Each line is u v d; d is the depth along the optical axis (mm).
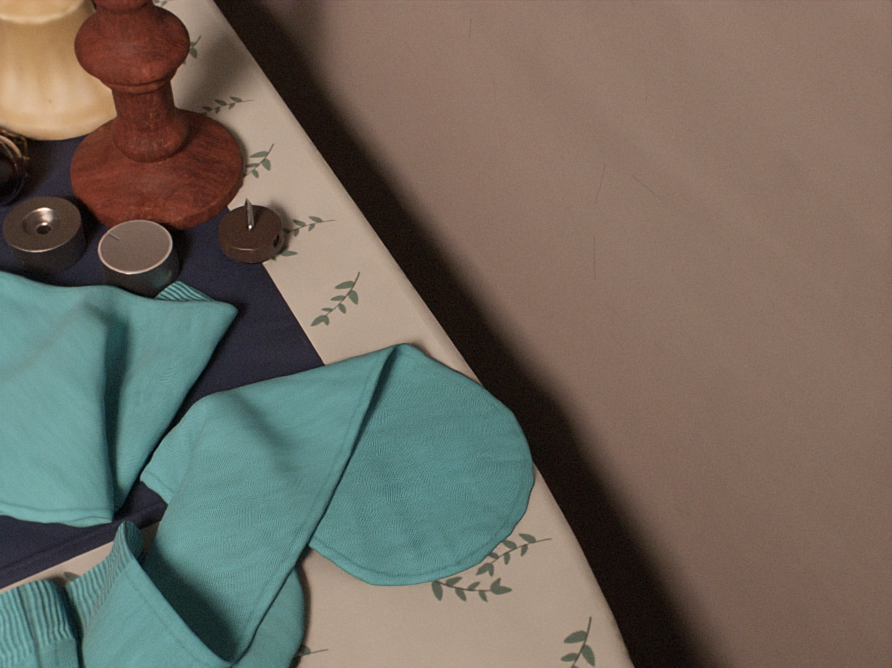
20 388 427
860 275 329
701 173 380
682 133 381
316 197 523
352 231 511
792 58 322
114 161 506
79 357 430
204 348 454
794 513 404
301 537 406
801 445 386
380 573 408
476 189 544
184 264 495
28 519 402
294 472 422
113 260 474
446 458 438
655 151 399
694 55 360
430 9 517
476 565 415
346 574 410
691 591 497
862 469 361
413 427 447
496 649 396
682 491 472
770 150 345
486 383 625
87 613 389
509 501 427
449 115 540
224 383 458
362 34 600
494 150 511
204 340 455
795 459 392
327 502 418
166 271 479
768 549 429
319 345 472
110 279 477
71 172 515
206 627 388
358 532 415
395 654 393
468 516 420
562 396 543
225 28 596
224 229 492
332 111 688
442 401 455
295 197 523
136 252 479
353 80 637
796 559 414
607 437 516
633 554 537
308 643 394
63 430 413
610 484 531
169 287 483
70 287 466
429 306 661
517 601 407
